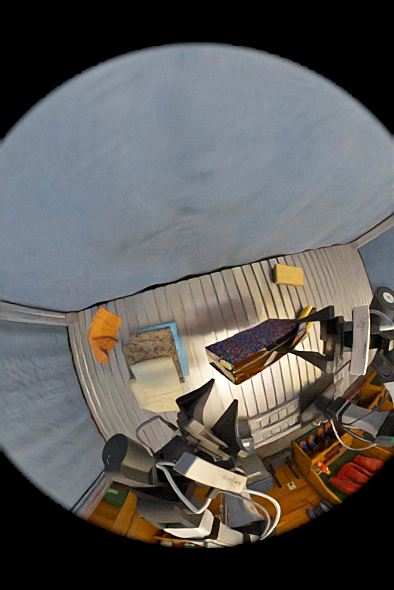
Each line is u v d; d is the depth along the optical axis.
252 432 0.377
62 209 0.111
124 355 0.418
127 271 0.335
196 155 0.112
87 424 0.338
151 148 0.094
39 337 0.301
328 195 0.191
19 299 0.201
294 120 0.060
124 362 0.438
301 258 0.513
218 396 0.429
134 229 0.200
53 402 0.249
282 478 0.598
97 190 0.113
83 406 0.374
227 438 0.163
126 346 0.418
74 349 0.440
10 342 0.172
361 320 0.112
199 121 0.073
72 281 0.265
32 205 0.075
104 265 0.268
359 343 0.108
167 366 0.397
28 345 0.244
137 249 0.258
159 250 0.282
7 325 0.175
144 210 0.171
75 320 0.444
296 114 0.051
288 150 0.104
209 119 0.071
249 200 0.206
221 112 0.063
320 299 0.485
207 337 0.457
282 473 0.676
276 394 0.414
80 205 0.121
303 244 0.435
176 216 0.211
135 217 0.176
